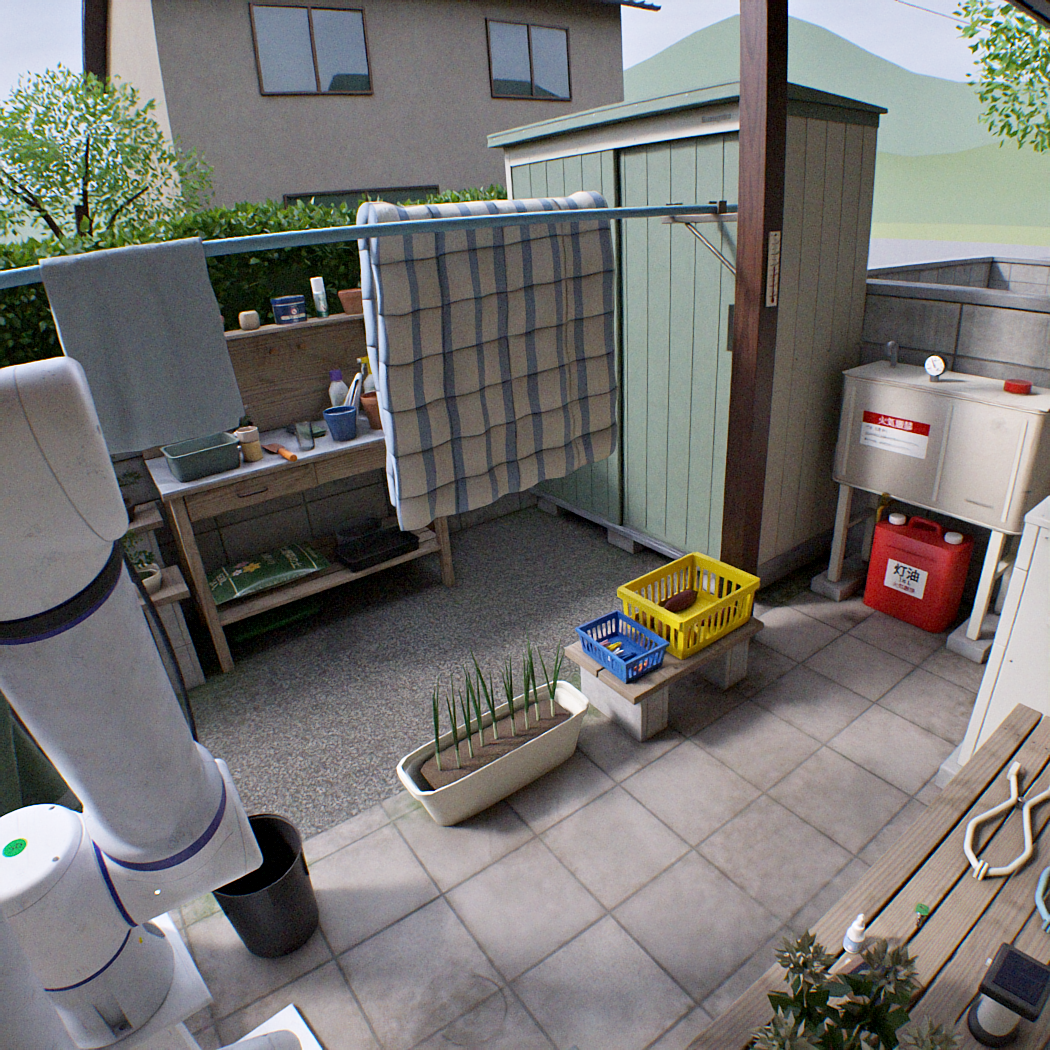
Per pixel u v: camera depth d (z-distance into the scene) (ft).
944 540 8.024
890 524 8.526
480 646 8.720
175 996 2.675
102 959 2.423
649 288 8.828
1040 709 5.157
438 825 6.134
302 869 4.940
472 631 9.053
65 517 1.321
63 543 1.369
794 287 7.709
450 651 8.662
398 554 9.619
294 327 8.792
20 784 3.534
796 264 7.605
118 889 2.374
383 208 5.316
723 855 5.623
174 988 2.710
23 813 2.479
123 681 1.747
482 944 5.029
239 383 8.998
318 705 7.830
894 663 7.795
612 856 5.707
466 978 4.778
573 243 6.486
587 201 6.417
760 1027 2.106
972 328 7.717
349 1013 4.550
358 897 5.464
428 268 5.679
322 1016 4.530
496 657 8.477
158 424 4.347
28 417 1.249
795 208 7.301
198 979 2.754
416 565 10.930
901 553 8.308
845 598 9.175
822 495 9.531
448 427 6.314
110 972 2.458
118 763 1.895
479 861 5.747
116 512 1.399
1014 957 2.814
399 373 5.769
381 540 10.098
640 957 4.844
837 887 5.217
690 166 7.690
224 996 4.661
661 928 5.051
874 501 9.273
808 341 8.193
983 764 4.514
